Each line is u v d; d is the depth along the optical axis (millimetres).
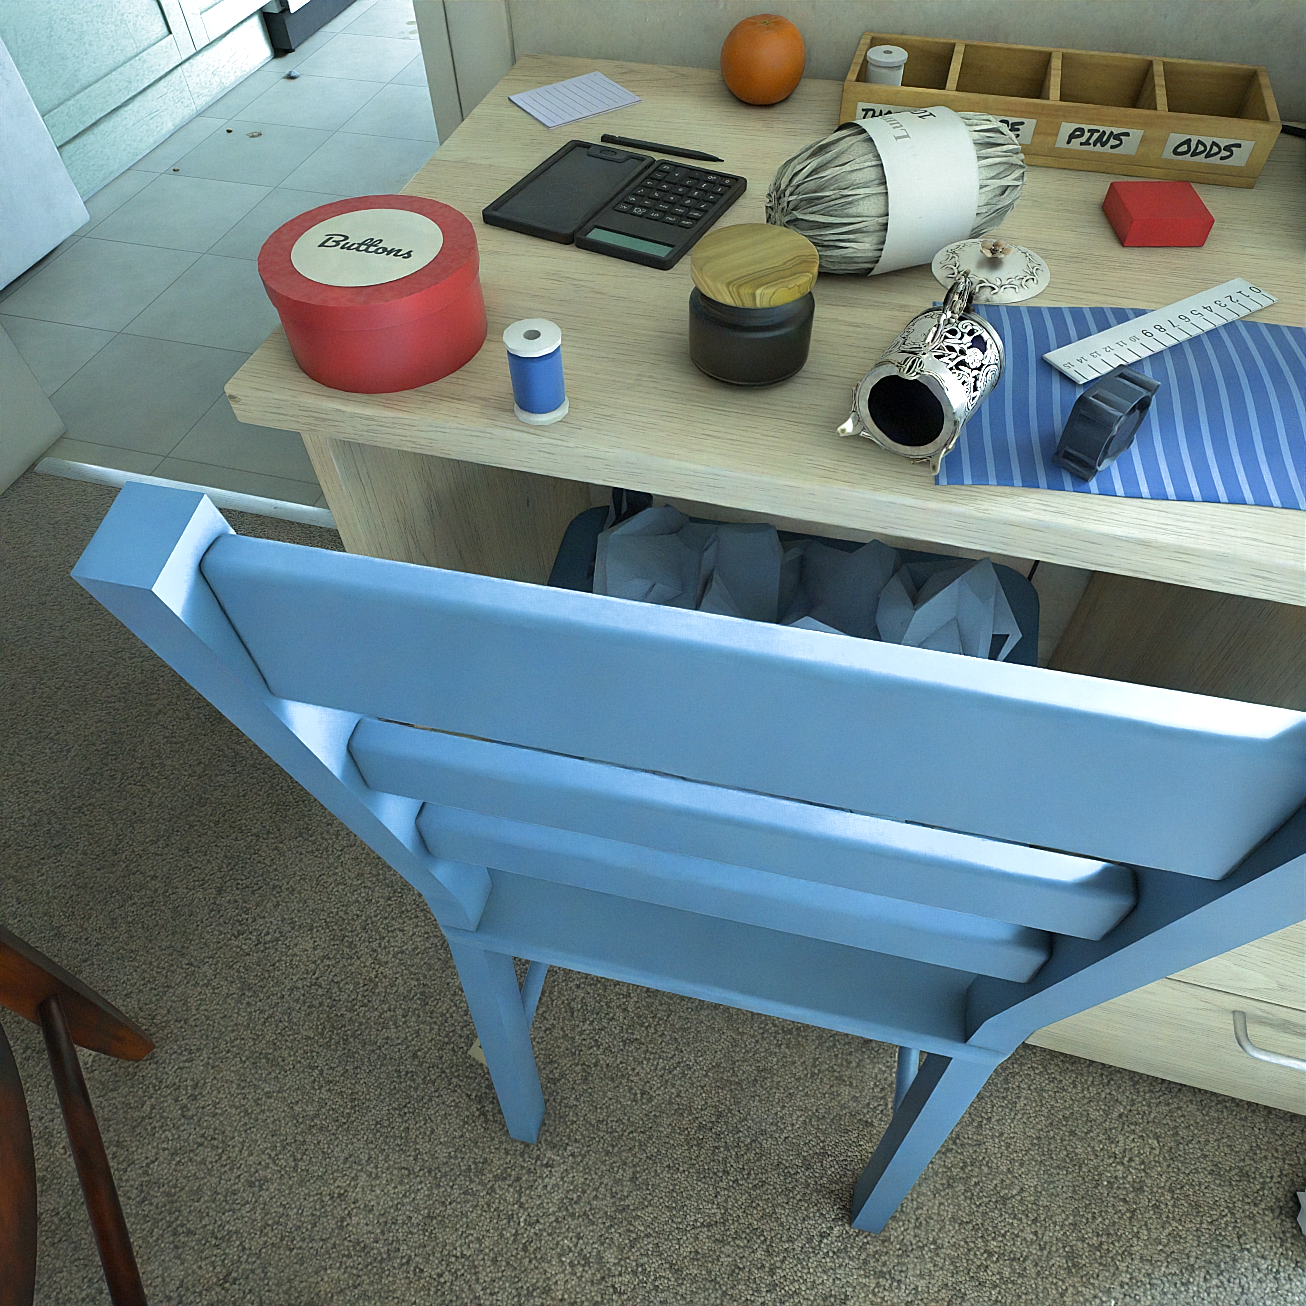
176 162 2310
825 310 551
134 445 1640
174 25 2263
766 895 455
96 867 1144
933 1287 869
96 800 1202
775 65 692
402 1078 989
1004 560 1112
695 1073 987
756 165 665
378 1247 895
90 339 1843
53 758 1242
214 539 286
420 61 2677
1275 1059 776
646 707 282
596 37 795
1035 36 713
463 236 506
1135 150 633
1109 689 245
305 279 481
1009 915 374
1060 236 598
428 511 743
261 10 2625
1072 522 439
